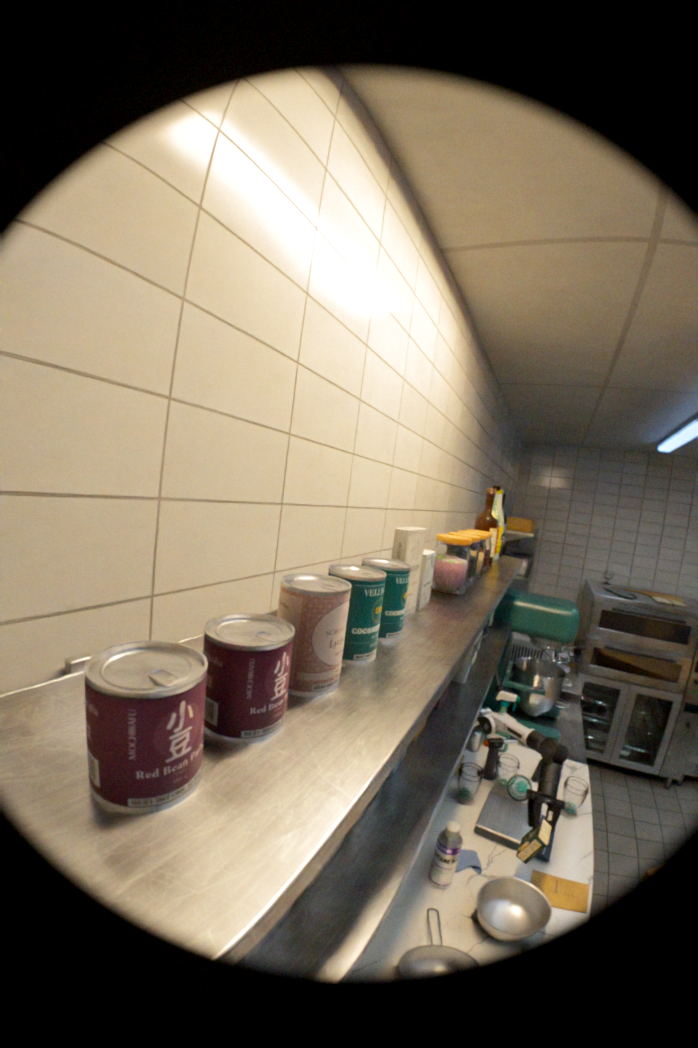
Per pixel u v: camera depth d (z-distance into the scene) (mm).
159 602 405
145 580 386
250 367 471
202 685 249
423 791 673
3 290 233
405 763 748
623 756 2804
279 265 484
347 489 738
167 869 185
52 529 299
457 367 1296
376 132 628
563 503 3582
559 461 3590
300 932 392
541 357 1635
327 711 374
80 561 324
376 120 609
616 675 2751
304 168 487
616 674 2752
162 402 374
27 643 289
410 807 630
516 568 1483
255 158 411
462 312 1264
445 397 1220
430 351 1037
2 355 245
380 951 770
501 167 681
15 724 266
